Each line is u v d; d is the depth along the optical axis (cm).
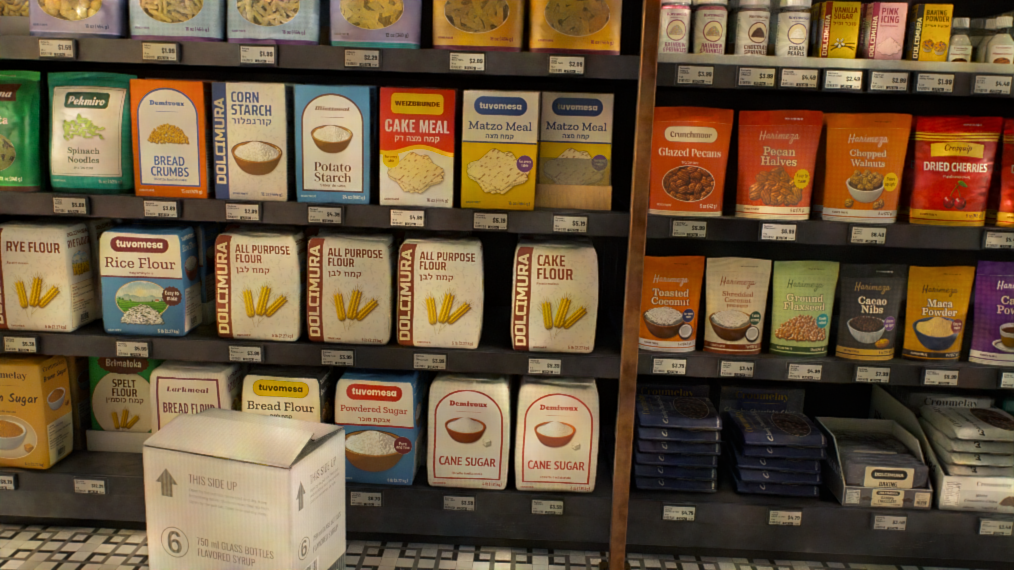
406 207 153.2
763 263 157.7
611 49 148.5
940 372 155.3
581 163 158.4
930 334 157.2
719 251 195.1
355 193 154.4
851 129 152.9
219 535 132.0
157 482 133.6
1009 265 156.9
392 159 152.7
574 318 157.6
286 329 160.0
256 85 151.0
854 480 163.3
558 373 157.6
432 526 165.4
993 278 157.0
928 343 157.3
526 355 157.9
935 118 152.0
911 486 162.9
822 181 159.5
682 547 168.9
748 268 157.9
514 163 152.2
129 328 160.7
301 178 153.9
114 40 149.0
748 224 152.2
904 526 161.4
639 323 150.0
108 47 149.7
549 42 148.0
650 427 164.8
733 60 146.7
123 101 157.0
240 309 159.2
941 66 145.8
